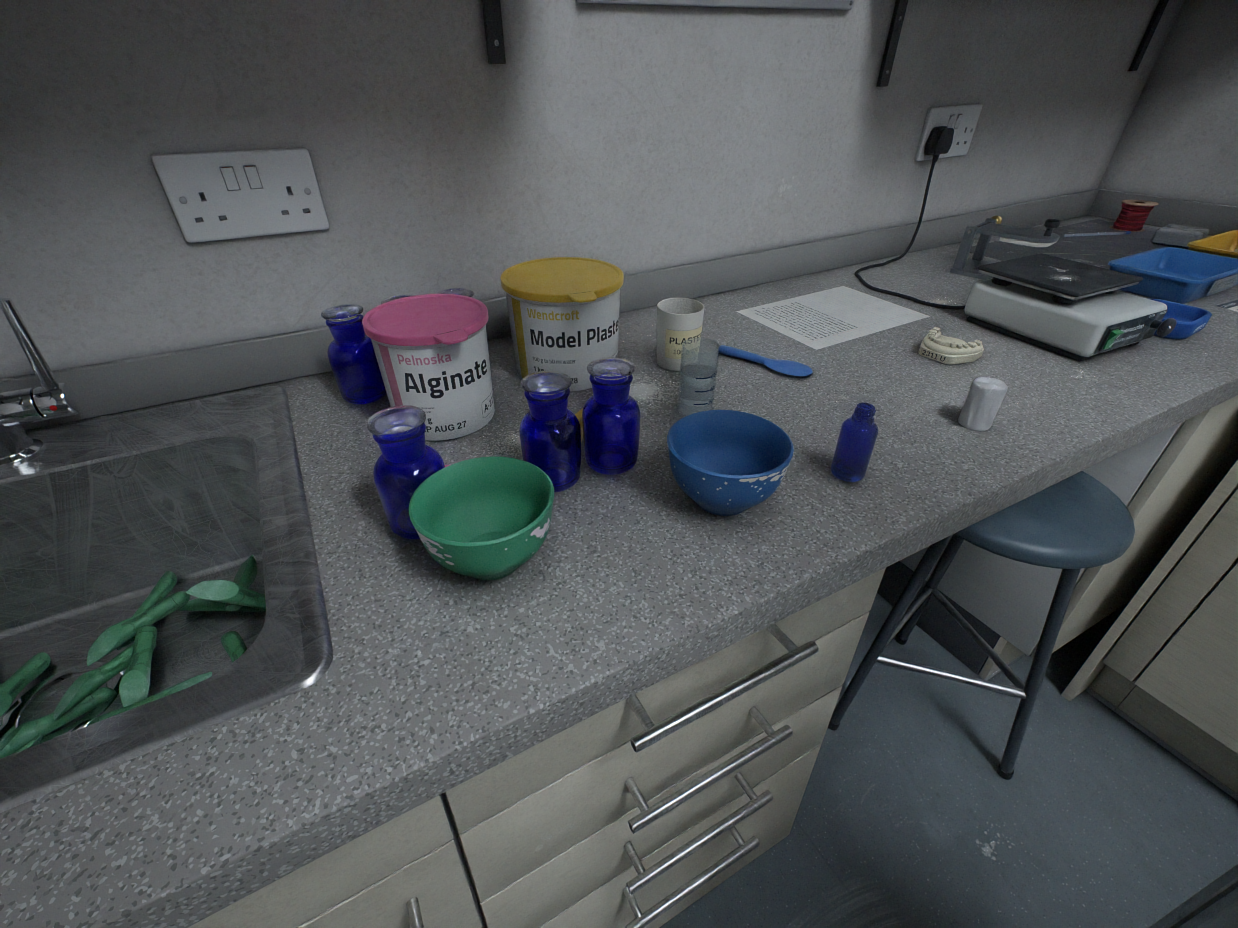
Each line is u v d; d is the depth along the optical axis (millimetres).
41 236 597
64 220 598
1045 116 1244
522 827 531
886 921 1027
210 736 366
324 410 699
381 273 763
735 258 1019
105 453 620
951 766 1244
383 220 733
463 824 479
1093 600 1225
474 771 379
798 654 539
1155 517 1112
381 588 465
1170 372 771
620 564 485
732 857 762
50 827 326
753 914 1033
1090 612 1272
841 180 1062
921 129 1094
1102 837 1139
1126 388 736
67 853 315
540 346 703
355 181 699
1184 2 1271
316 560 490
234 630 642
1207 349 829
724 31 824
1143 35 1264
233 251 676
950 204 1239
